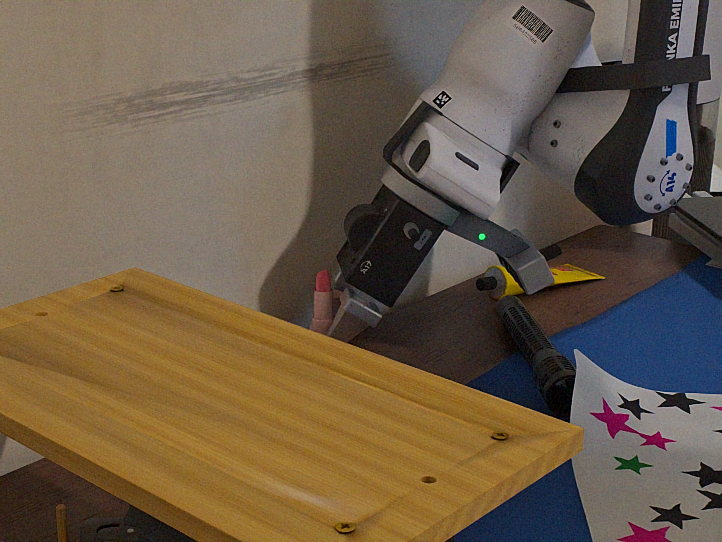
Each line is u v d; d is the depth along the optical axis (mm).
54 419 593
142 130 882
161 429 584
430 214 955
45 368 649
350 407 609
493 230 988
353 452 565
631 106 910
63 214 847
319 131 1025
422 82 1115
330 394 622
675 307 1128
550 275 970
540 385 923
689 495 805
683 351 1034
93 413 599
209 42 911
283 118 989
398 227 954
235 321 714
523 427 590
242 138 959
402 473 547
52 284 853
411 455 562
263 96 966
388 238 956
